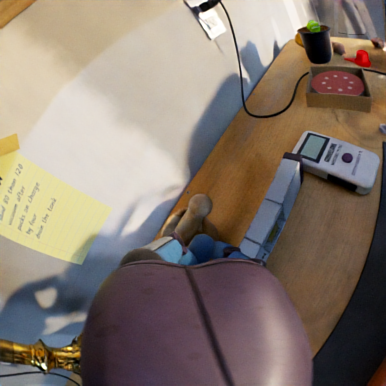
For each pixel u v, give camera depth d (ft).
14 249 0.504
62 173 0.637
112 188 0.841
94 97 0.632
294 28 1.770
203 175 1.137
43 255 0.630
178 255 0.289
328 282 0.477
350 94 0.691
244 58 1.215
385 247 0.381
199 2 0.725
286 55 1.426
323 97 0.794
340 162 0.588
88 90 0.600
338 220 0.565
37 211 0.580
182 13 0.717
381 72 0.629
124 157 0.839
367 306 0.325
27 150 0.491
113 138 0.766
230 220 0.862
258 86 1.354
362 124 0.654
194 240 0.419
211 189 1.037
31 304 0.571
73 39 0.442
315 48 0.941
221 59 1.056
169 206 1.157
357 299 0.366
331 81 0.817
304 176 0.748
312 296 0.485
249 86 1.372
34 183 0.547
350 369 0.212
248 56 1.241
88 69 0.559
